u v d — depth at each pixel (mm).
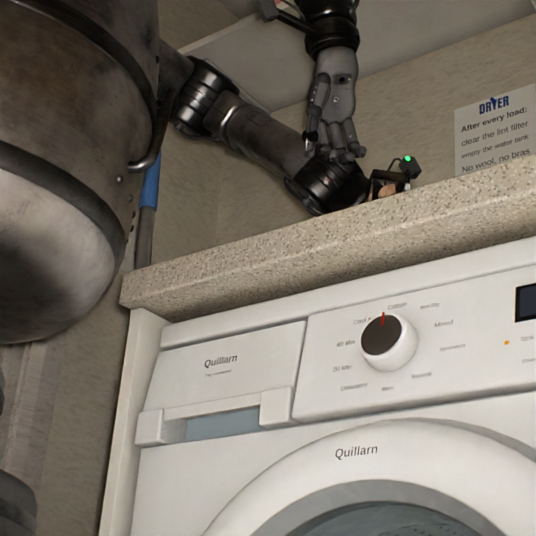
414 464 760
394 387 841
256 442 923
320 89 1127
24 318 875
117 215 828
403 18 1726
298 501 820
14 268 782
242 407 943
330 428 877
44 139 751
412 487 763
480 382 791
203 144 2001
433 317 859
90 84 794
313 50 1142
